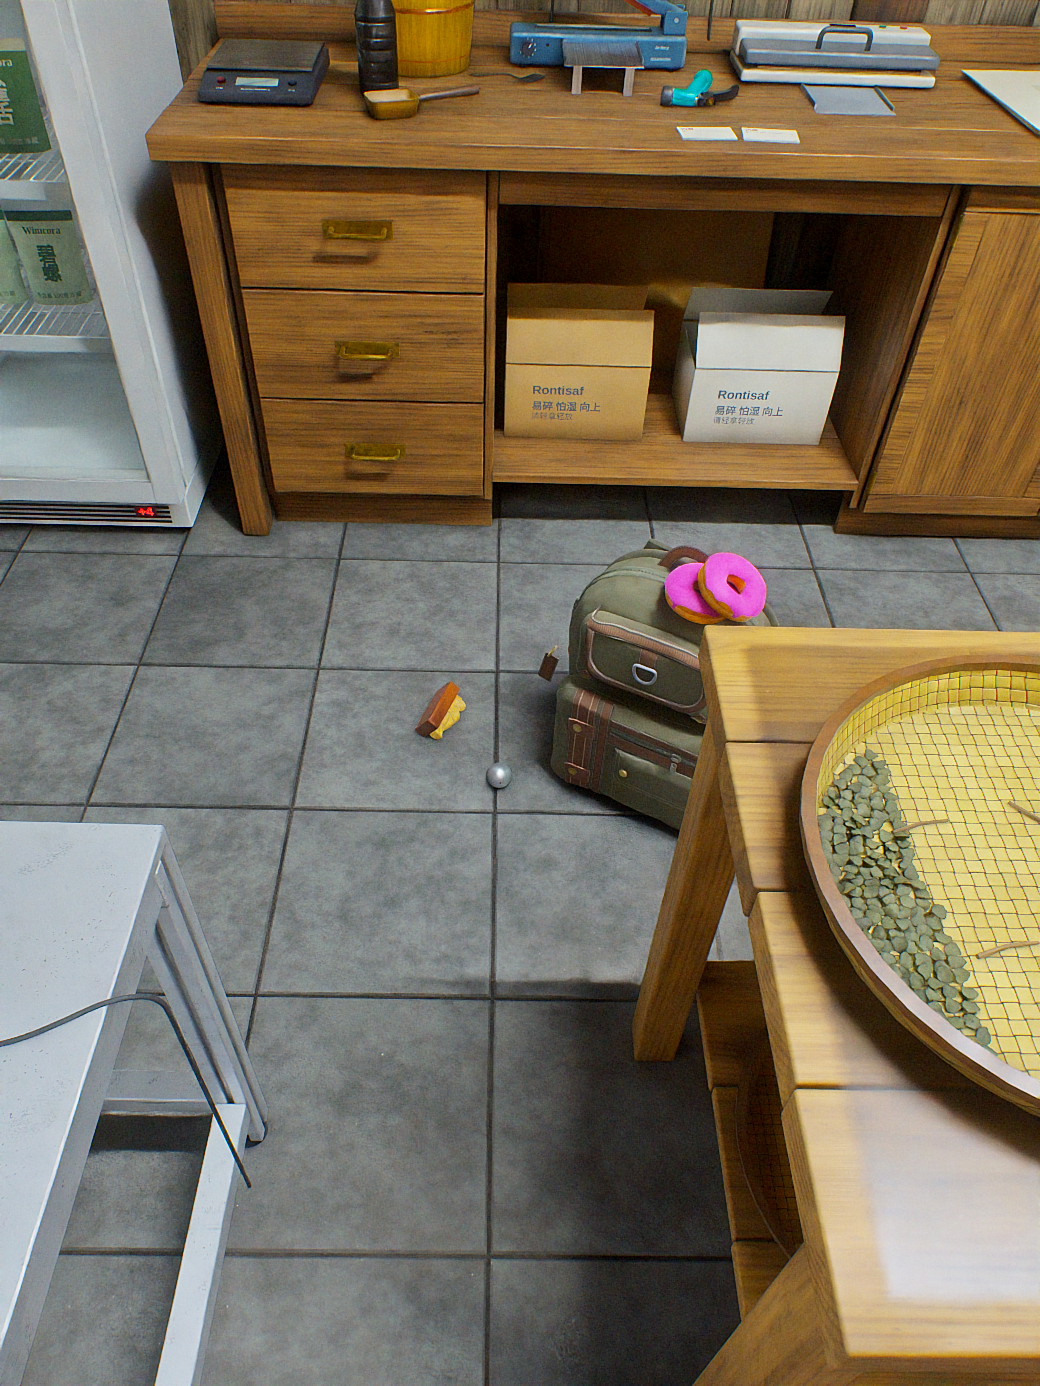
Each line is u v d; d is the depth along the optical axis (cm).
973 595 209.6
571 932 151.2
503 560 213.6
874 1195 55.8
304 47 178.2
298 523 220.8
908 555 218.6
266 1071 135.1
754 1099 113.5
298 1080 134.3
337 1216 122.7
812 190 168.5
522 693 186.0
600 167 160.9
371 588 205.9
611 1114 132.4
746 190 168.5
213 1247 107.4
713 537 221.2
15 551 211.8
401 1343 113.7
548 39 185.2
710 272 228.8
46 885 81.0
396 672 189.1
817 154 159.6
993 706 82.0
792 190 168.5
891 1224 54.8
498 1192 125.2
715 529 223.3
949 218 171.7
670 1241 121.9
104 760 172.7
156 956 93.7
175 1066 135.3
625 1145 129.6
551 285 210.6
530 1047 138.5
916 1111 59.2
